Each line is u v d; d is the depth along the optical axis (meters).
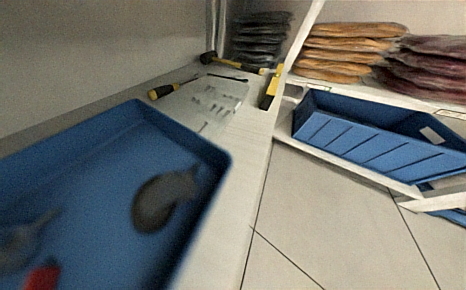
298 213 0.552
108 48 0.299
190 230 0.114
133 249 0.105
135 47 0.351
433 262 0.436
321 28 0.457
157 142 0.199
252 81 0.405
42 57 0.223
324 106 0.837
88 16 0.251
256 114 0.261
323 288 0.398
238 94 0.334
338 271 0.423
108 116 0.190
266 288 0.398
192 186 0.118
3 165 0.123
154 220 0.103
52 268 0.093
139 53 0.367
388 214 0.545
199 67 0.540
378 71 0.542
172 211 0.110
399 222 0.523
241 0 0.785
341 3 0.603
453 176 0.527
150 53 0.397
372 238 0.486
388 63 0.516
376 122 0.723
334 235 0.494
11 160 0.126
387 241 0.479
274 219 0.537
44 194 0.140
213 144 0.132
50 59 0.231
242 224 0.120
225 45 0.837
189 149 0.181
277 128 0.838
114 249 0.105
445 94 0.373
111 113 0.193
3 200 0.130
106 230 0.115
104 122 0.188
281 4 0.731
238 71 0.489
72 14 0.233
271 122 0.240
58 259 0.101
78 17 0.241
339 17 0.629
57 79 0.248
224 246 0.108
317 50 0.506
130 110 0.218
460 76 0.359
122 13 0.296
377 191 0.618
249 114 0.262
